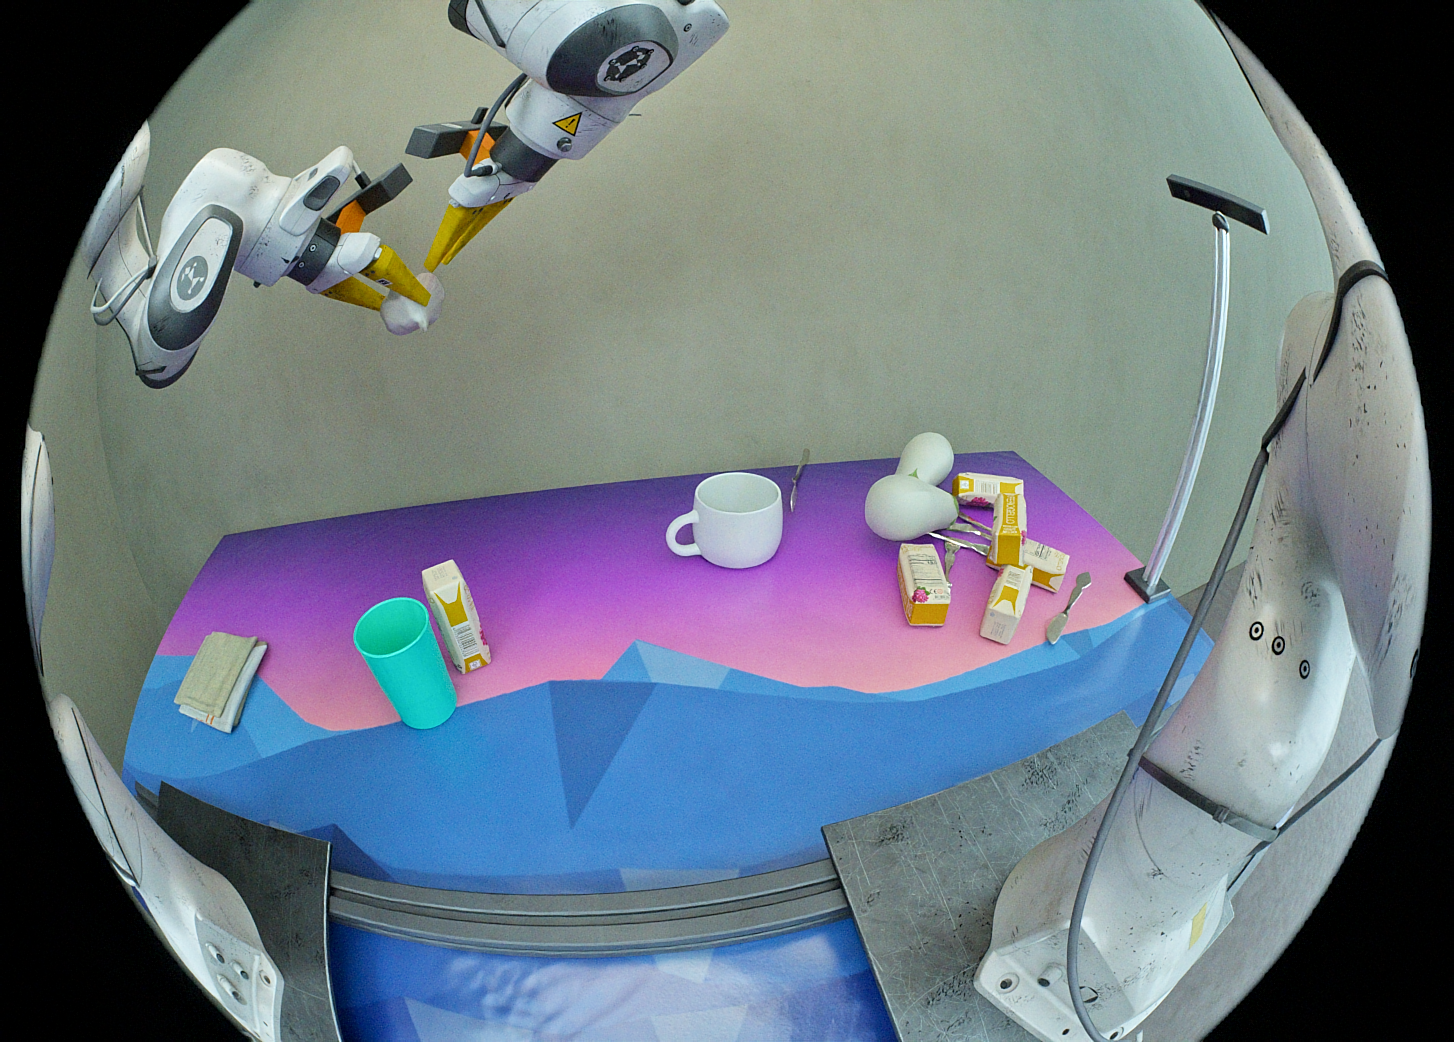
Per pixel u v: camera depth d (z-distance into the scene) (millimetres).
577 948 249
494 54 477
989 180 721
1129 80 572
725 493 687
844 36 555
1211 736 125
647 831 363
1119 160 704
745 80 586
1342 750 549
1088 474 1114
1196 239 825
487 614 564
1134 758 157
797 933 289
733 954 276
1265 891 395
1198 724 138
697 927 264
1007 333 883
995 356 903
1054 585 577
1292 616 108
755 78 587
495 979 236
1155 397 1049
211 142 304
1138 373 998
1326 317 61
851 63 586
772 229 722
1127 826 165
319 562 629
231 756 330
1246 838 90
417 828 336
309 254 302
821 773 409
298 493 738
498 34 204
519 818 362
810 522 722
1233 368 1082
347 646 501
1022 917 211
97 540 442
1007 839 293
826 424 905
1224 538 1549
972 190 729
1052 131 669
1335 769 514
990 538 675
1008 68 592
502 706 459
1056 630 520
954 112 646
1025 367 927
